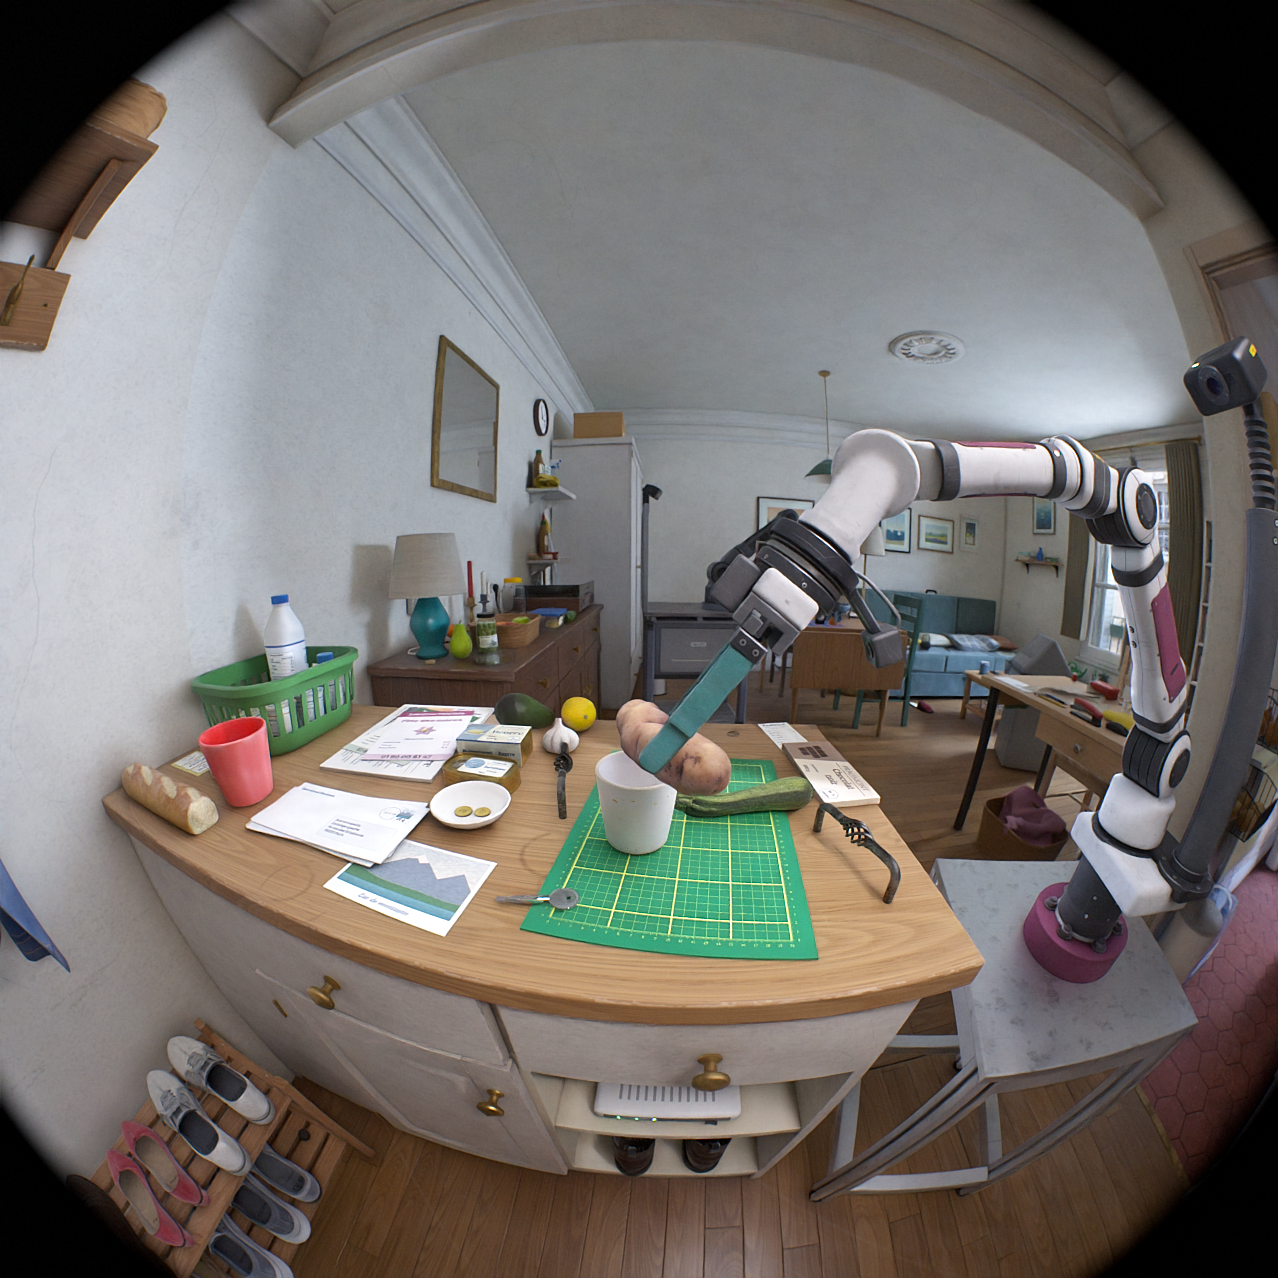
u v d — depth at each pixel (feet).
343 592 3.308
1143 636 0.736
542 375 8.358
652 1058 0.904
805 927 0.995
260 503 2.227
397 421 3.742
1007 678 4.642
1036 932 1.101
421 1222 0.954
